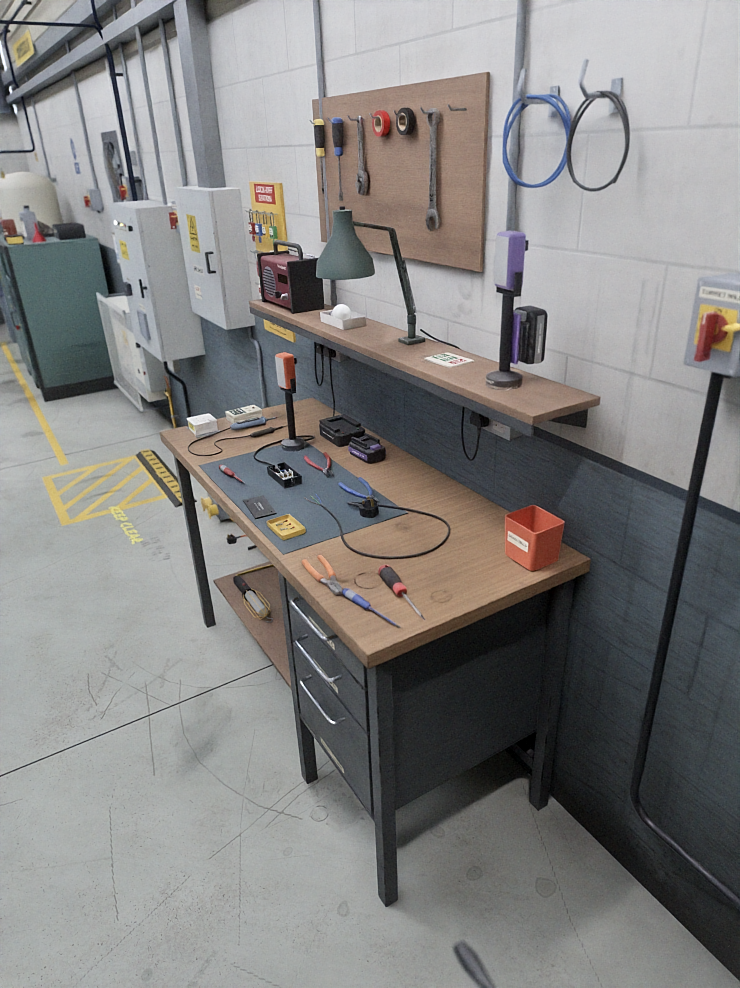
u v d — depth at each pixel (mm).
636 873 1841
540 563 1616
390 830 1681
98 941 1753
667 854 1717
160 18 3109
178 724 2409
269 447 2351
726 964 1640
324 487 2055
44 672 2678
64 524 3750
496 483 1916
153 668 2676
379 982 1644
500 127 1554
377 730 1517
